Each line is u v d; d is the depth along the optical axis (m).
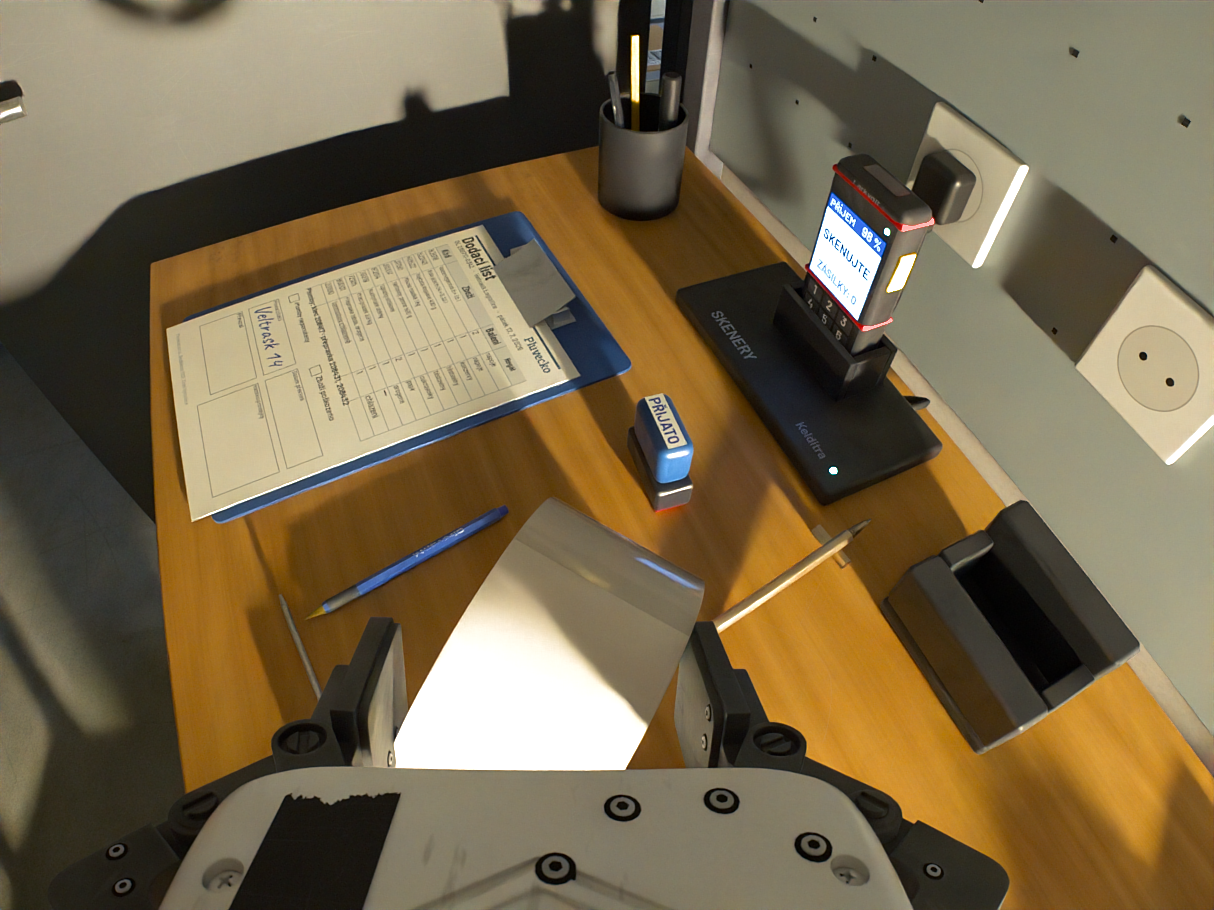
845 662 0.417
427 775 0.100
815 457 0.486
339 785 0.097
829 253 0.476
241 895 0.077
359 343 0.556
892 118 0.492
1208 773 0.370
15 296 0.728
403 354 0.550
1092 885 0.336
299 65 0.708
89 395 0.876
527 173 0.712
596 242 0.645
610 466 0.498
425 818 0.092
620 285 0.610
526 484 0.487
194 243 0.801
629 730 0.153
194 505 0.461
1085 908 0.329
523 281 0.595
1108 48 0.324
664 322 0.585
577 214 0.671
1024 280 0.433
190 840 0.106
